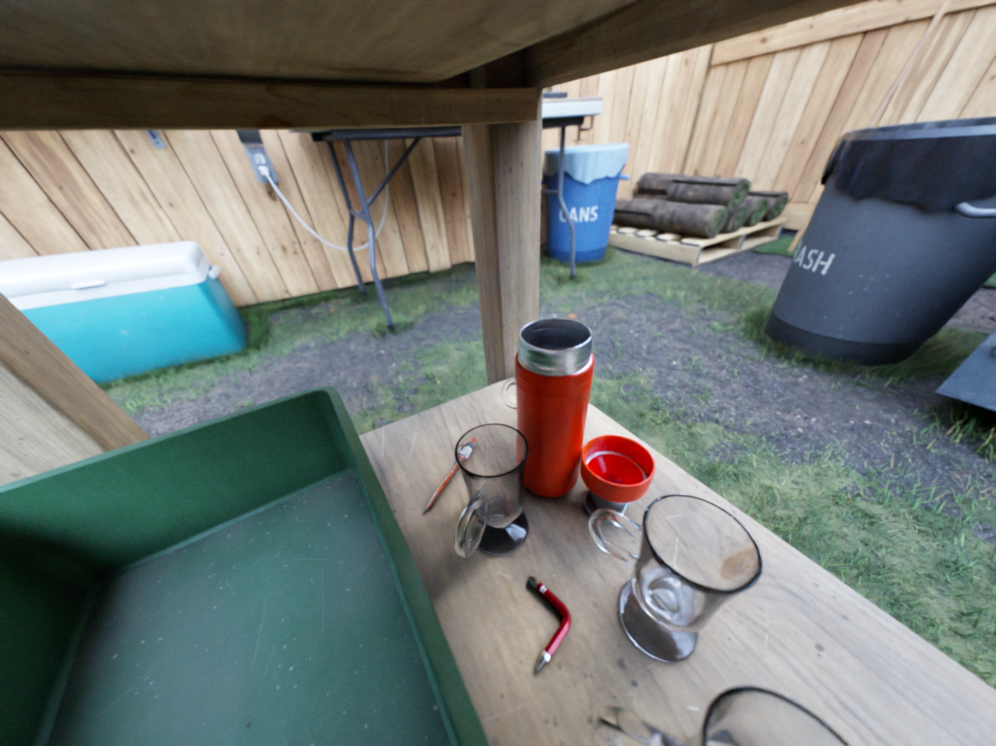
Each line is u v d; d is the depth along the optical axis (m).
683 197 2.099
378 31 0.202
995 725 0.282
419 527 0.436
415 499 0.471
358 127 0.358
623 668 0.314
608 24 0.330
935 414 0.899
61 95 0.267
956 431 0.822
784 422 0.901
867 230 0.924
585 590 0.365
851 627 0.334
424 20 0.188
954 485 0.733
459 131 1.277
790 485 0.744
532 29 0.217
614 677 0.309
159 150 1.351
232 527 0.451
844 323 1.036
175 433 0.384
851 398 0.963
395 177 1.764
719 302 1.530
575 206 1.926
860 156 0.895
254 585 0.389
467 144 0.510
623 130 2.306
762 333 1.258
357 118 0.353
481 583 0.377
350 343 1.418
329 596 0.373
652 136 2.451
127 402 1.146
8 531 0.346
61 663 0.342
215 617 0.367
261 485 0.457
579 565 0.386
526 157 0.496
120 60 0.248
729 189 1.899
